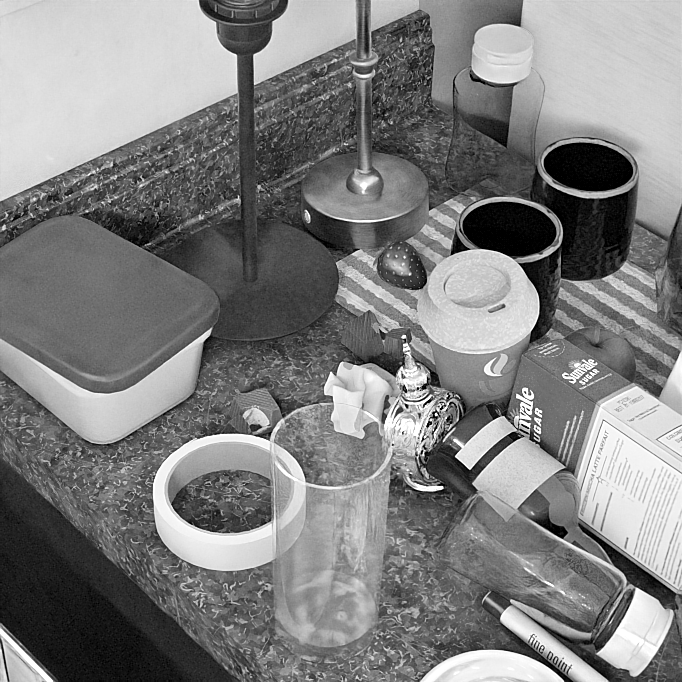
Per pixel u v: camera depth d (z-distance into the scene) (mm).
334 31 1277
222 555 968
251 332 1120
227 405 1089
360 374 1068
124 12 1111
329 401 1095
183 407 1086
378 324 1141
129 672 1113
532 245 1140
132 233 1200
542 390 993
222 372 1114
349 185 1230
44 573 1155
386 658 930
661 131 1238
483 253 1012
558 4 1260
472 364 1001
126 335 1034
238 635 940
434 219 1248
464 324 978
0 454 1099
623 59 1234
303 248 1184
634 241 1241
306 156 1299
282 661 927
